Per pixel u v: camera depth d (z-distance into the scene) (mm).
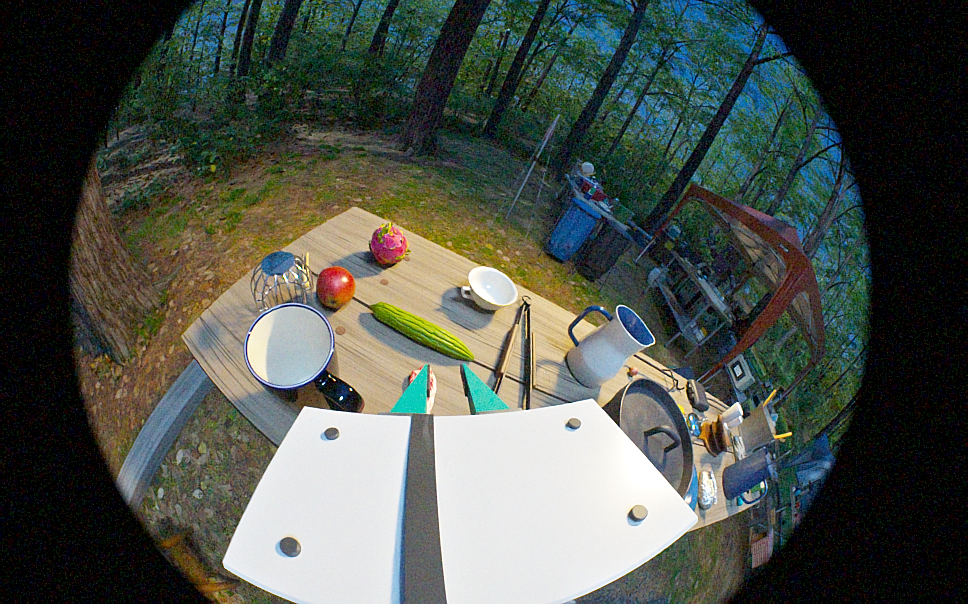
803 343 4787
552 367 454
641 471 55
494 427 86
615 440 73
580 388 438
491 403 125
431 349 390
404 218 2130
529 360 425
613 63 3923
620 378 500
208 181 1438
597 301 2375
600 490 52
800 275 741
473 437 80
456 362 390
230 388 204
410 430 82
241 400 204
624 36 3201
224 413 588
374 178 2564
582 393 431
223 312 263
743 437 472
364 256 483
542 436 80
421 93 3082
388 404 299
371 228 560
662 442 249
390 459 66
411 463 64
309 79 3335
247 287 314
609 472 58
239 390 210
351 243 496
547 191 5328
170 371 500
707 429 444
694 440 419
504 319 503
